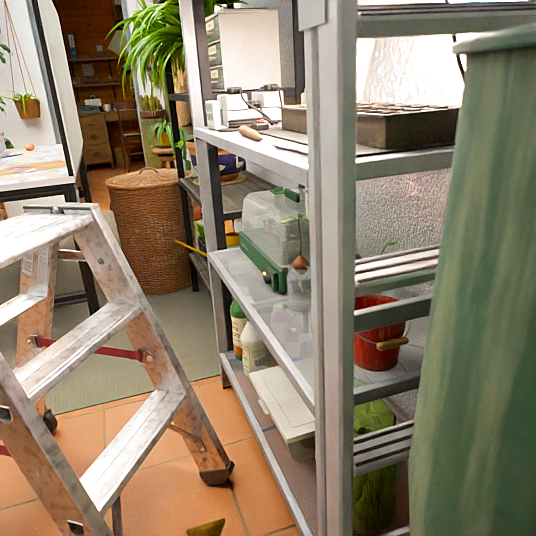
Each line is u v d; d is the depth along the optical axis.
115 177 2.475
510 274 0.292
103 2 6.385
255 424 1.277
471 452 0.346
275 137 0.980
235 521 1.173
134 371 1.821
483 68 0.309
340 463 0.628
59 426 1.555
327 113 0.486
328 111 0.484
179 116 3.560
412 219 1.142
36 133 4.003
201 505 1.225
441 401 0.386
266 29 1.451
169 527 1.170
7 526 1.205
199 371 1.791
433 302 0.424
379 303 0.887
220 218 1.574
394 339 0.799
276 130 1.078
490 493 0.331
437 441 0.396
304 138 0.901
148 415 1.121
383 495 0.910
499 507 0.325
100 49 6.555
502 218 0.294
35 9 1.627
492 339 0.313
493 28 0.490
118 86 6.779
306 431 1.089
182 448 1.423
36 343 1.293
